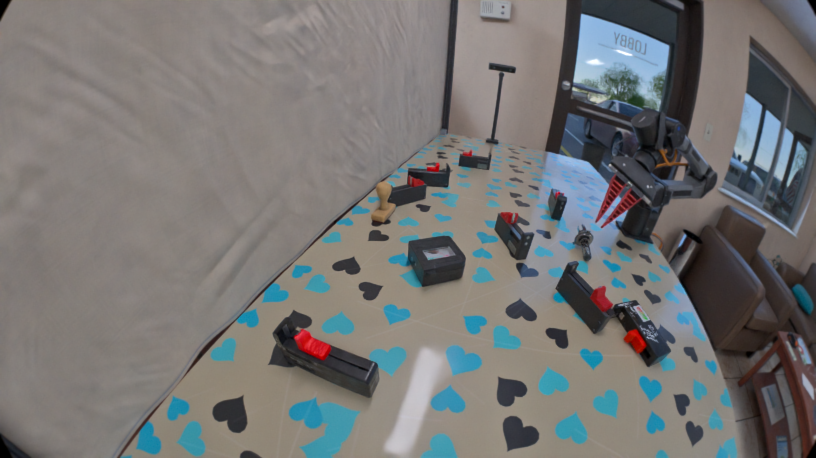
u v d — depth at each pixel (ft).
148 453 0.386
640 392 0.701
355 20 1.311
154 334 0.593
